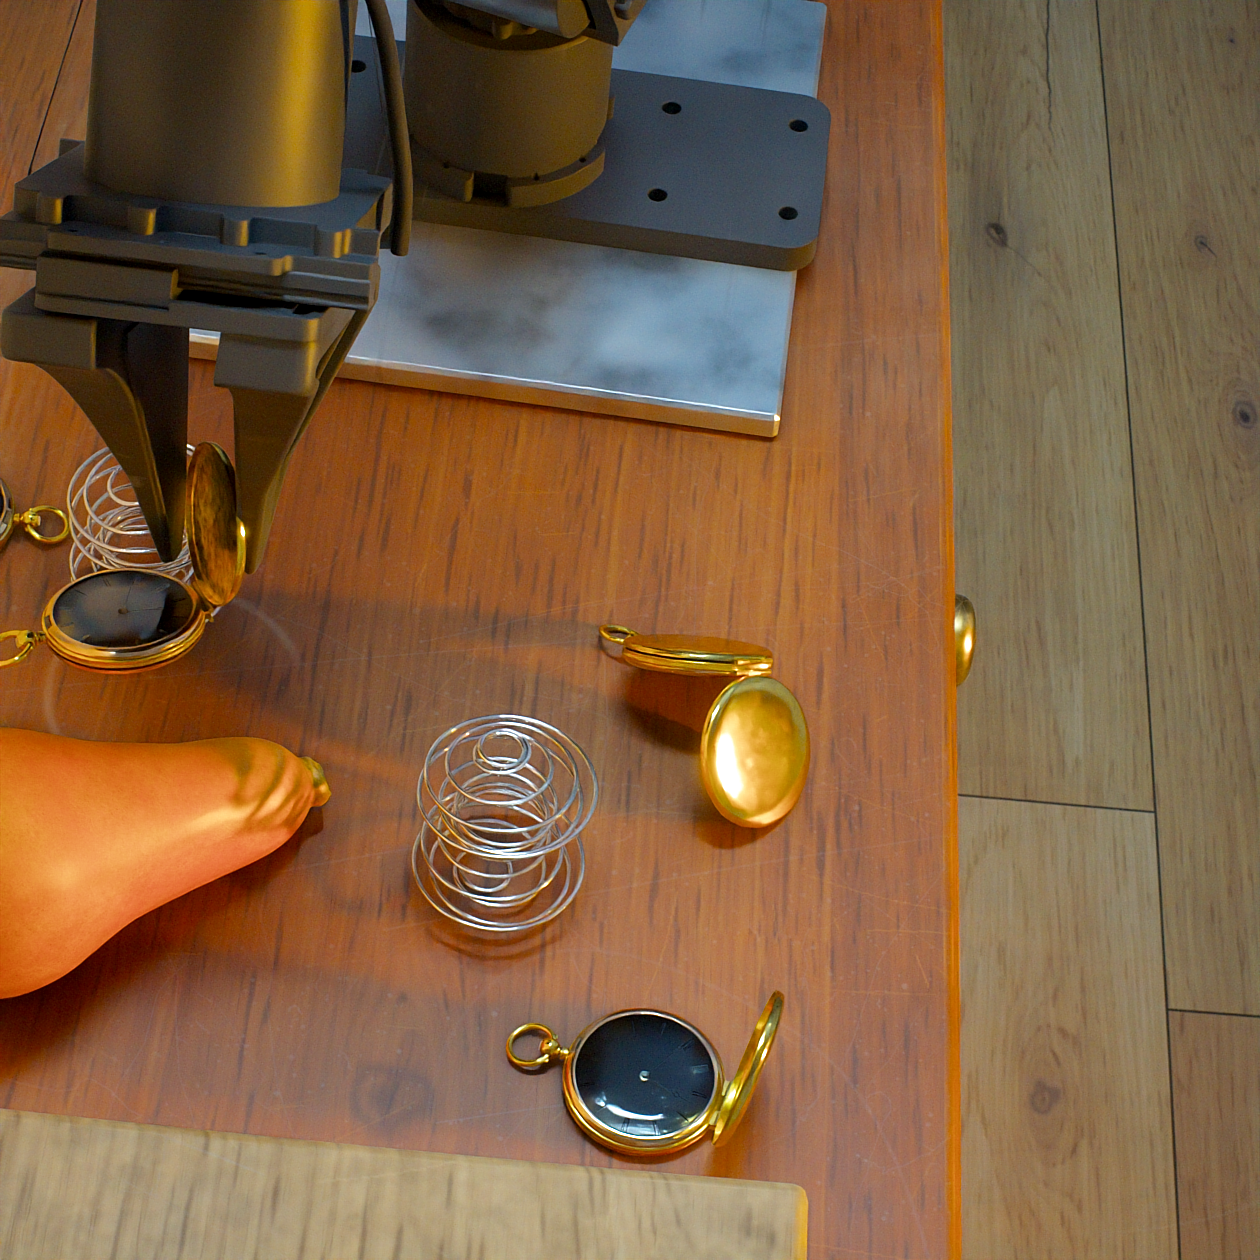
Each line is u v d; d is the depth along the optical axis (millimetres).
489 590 802
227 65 599
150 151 606
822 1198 694
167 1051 705
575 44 829
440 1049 712
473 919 727
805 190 881
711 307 861
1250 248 2099
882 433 849
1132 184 2131
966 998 1689
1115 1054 1672
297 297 598
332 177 627
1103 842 1764
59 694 769
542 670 786
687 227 867
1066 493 1937
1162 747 1812
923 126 933
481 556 809
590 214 867
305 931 730
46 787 676
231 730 766
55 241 590
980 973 1700
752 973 732
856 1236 689
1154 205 2119
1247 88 2211
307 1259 481
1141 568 1902
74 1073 699
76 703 767
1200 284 2072
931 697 790
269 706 772
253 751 725
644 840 755
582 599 802
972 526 1913
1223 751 1814
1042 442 1964
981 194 2111
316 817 751
